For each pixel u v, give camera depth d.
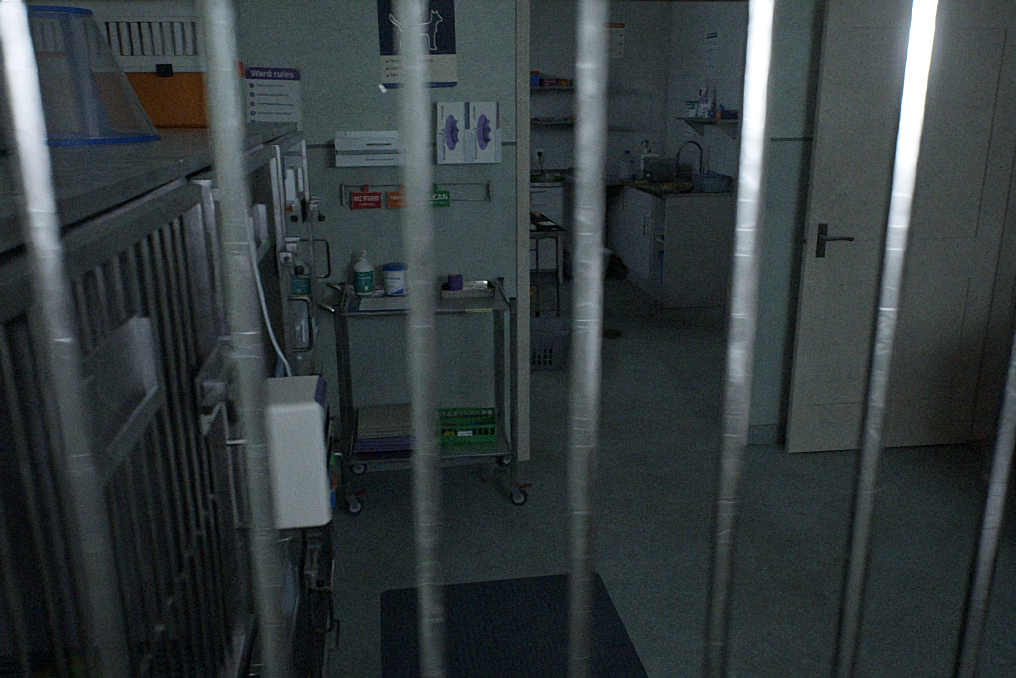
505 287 3.659
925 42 0.239
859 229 3.692
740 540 3.183
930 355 3.903
